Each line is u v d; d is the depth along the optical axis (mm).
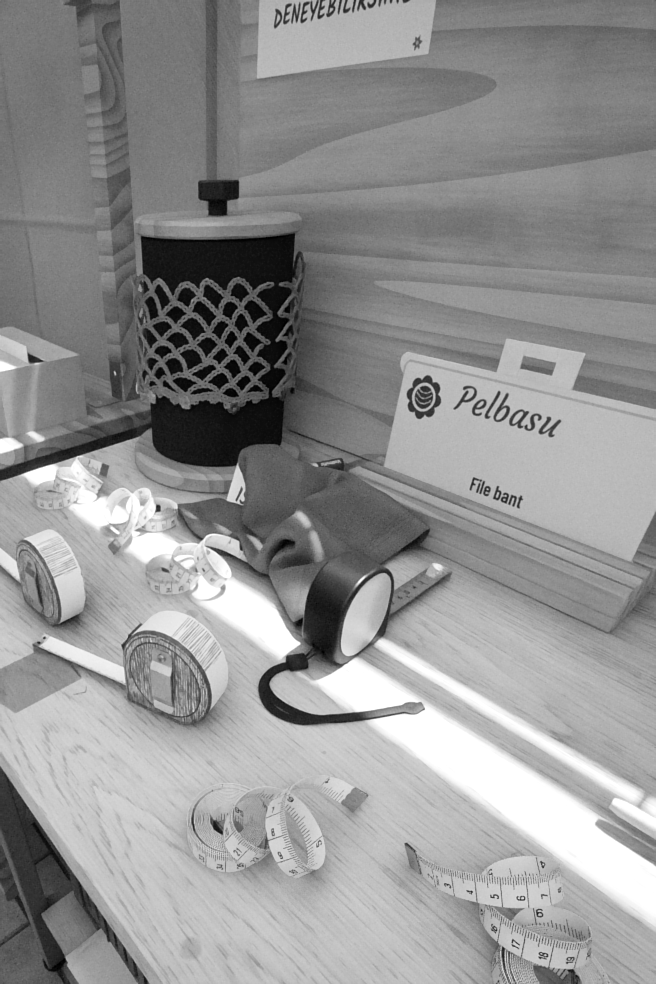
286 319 563
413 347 566
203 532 514
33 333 1366
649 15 356
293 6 527
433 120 477
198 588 469
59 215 1108
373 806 310
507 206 460
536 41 407
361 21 489
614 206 410
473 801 311
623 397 449
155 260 521
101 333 1150
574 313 453
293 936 259
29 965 1019
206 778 327
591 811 305
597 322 444
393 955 252
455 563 492
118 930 276
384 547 497
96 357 1197
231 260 498
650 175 389
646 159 387
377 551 494
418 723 355
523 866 269
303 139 571
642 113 379
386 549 496
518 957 238
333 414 672
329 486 532
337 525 494
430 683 381
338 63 517
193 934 261
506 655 401
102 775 329
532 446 465
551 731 348
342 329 620
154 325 558
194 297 517
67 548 408
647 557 438
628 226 408
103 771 331
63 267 1165
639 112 380
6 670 398
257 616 440
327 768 330
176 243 498
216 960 252
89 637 424
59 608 409
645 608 440
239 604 452
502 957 242
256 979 246
